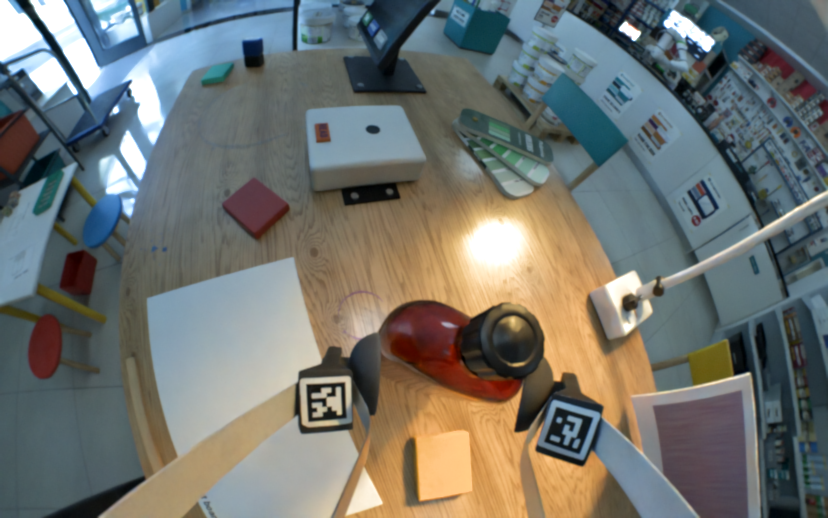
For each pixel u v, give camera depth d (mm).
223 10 2187
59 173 353
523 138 492
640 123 2237
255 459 192
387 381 272
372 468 226
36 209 280
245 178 328
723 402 167
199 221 283
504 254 385
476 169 449
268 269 282
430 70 586
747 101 2462
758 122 2398
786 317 818
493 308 102
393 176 369
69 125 709
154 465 137
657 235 1968
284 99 416
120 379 578
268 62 465
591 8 4173
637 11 3823
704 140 1573
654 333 1432
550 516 229
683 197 2002
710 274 1826
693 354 527
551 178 505
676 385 1306
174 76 1347
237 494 165
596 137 755
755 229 1241
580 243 445
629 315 354
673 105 1765
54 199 341
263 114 388
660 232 2017
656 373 1296
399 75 524
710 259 249
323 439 223
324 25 1464
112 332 638
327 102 437
